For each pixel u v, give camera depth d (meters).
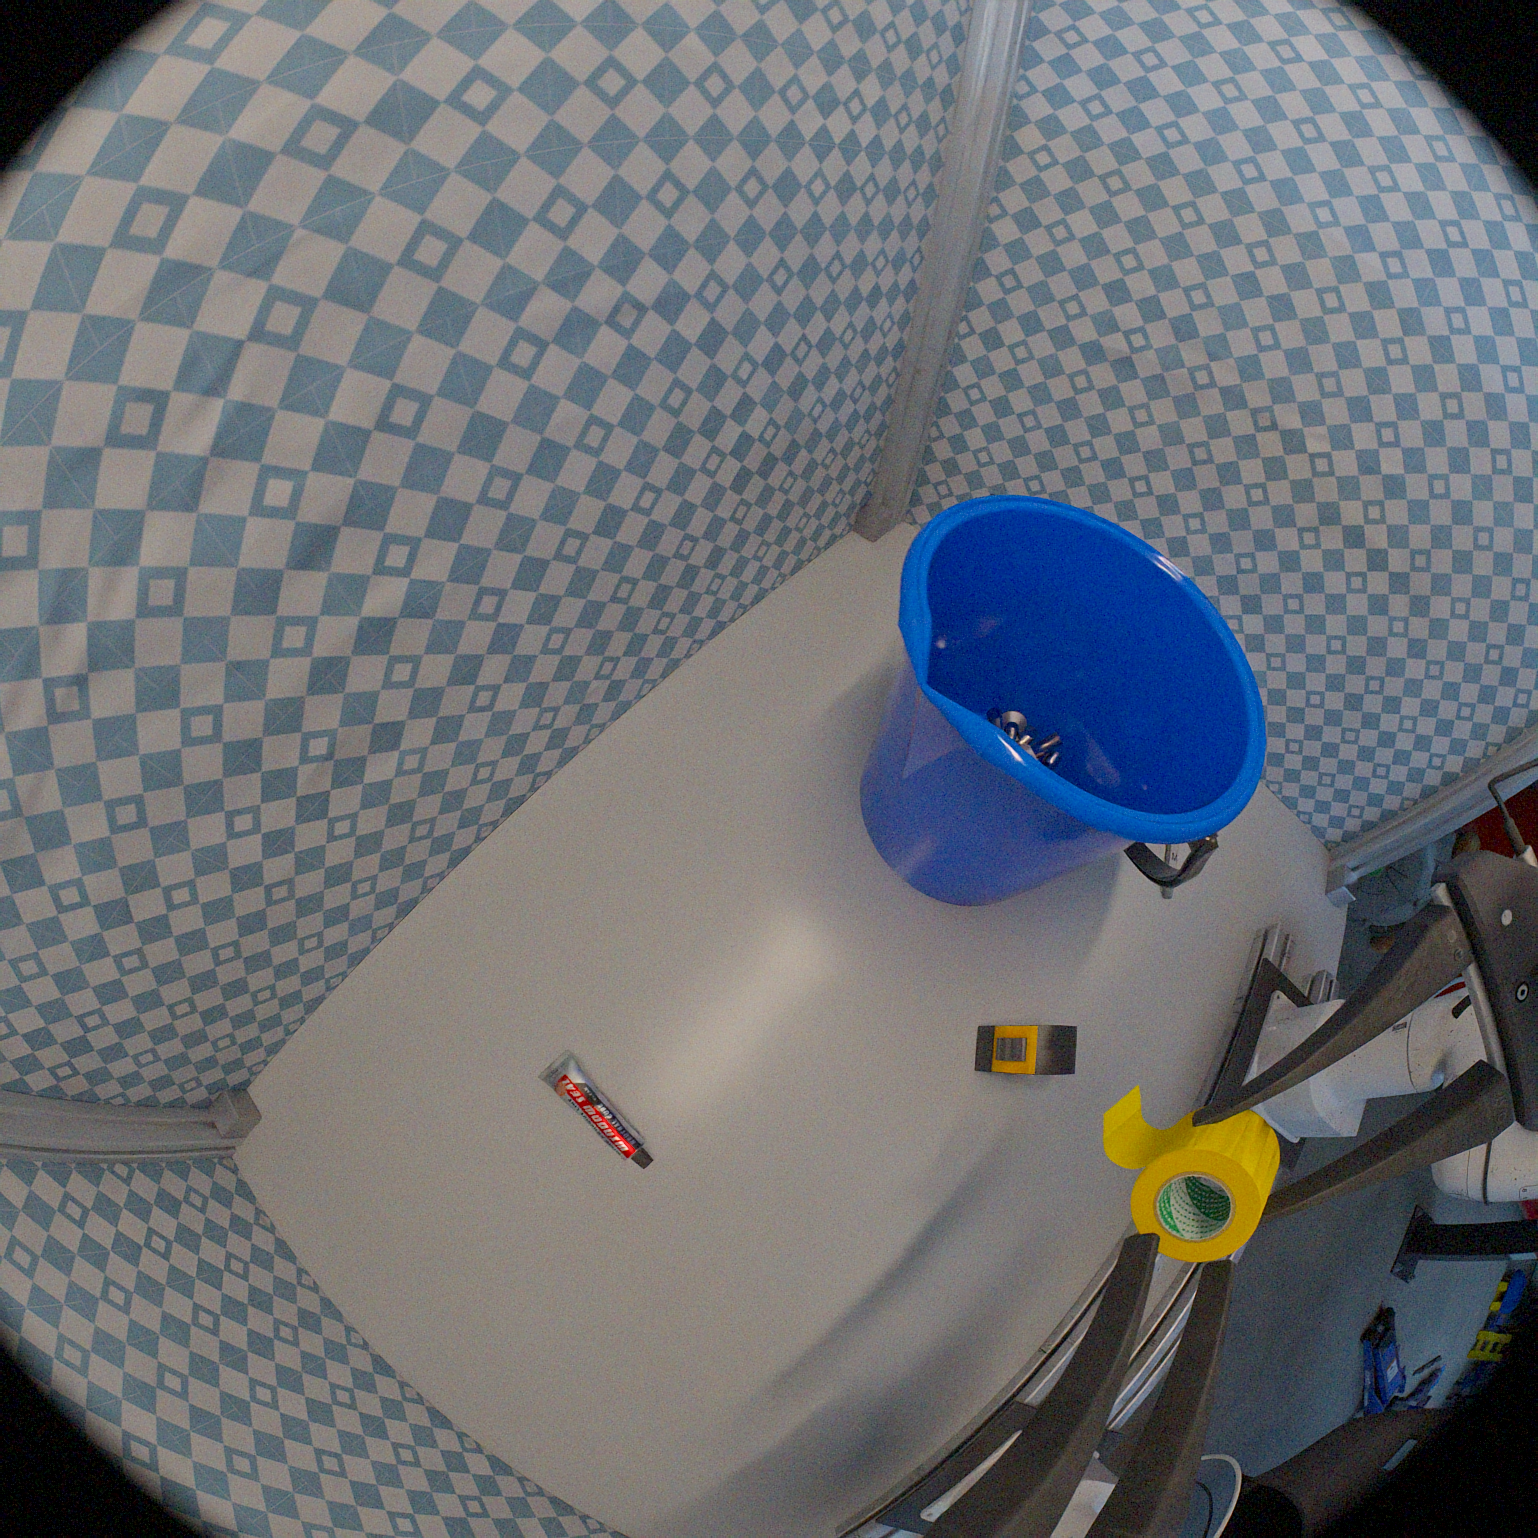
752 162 0.213
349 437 0.183
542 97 0.115
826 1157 0.369
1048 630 0.443
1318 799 0.493
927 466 0.638
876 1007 0.430
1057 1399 0.078
